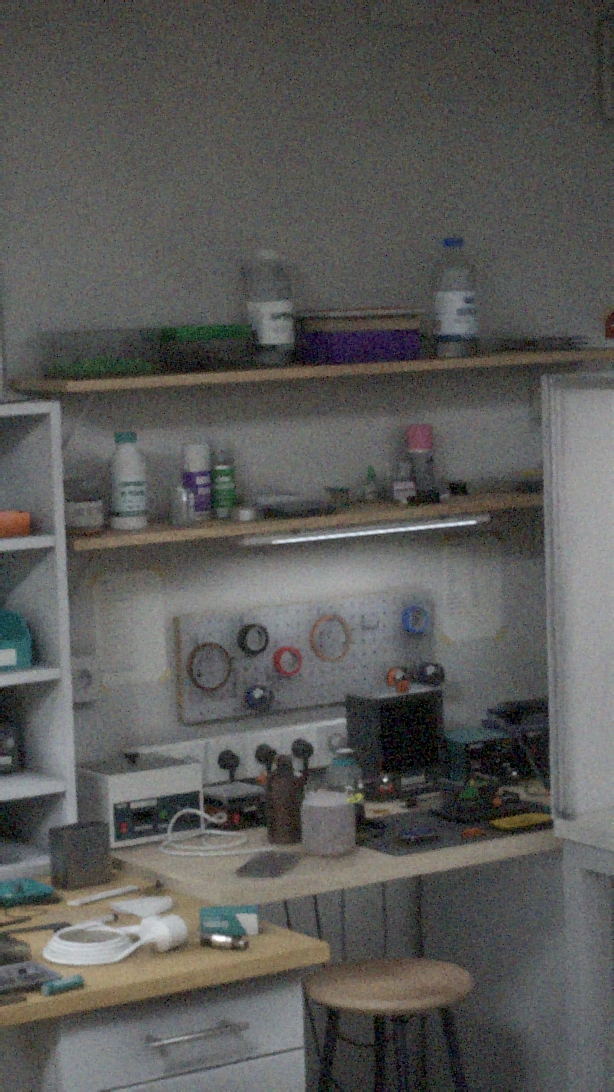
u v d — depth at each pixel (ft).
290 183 17.310
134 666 16.930
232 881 14.996
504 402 18.365
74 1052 12.942
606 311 18.784
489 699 18.474
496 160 18.185
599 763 15.688
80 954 13.311
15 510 15.329
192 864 15.449
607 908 16.539
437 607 18.180
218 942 13.528
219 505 16.868
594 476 15.517
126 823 15.886
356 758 17.137
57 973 12.972
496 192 18.204
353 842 15.569
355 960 16.677
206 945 13.593
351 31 17.481
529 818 16.261
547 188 18.436
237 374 16.346
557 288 18.544
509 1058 17.511
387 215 17.735
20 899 14.581
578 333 18.671
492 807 16.483
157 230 16.805
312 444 17.542
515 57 18.211
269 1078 13.565
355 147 17.561
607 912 16.542
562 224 18.528
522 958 17.303
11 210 16.249
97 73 16.499
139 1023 13.128
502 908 17.436
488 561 18.382
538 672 18.690
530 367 18.457
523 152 18.304
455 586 18.245
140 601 16.921
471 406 18.216
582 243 18.634
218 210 17.033
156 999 13.171
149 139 16.728
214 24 16.923
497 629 18.464
